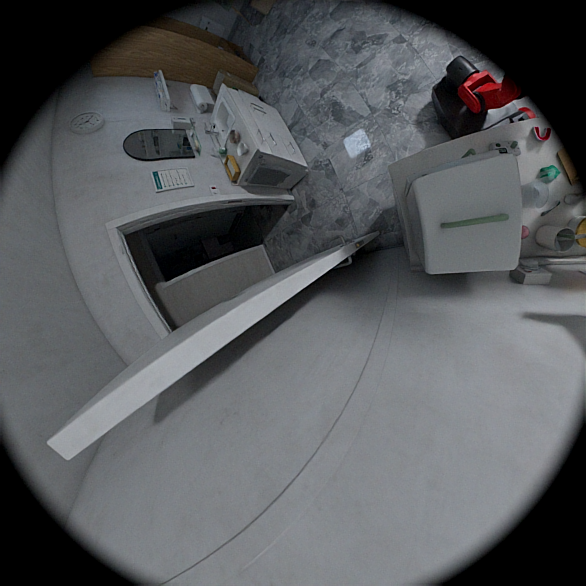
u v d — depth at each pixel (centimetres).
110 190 34.7
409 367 16.8
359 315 37.5
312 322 45.8
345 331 34.0
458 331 15.4
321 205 136.2
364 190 95.7
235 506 6.7
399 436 9.5
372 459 8.7
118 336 49.9
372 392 16.7
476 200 9.5
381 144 59.1
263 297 21.6
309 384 23.8
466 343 12.7
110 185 33.5
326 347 31.7
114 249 45.6
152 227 128.8
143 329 62.0
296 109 70.7
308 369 27.6
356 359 24.4
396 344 22.3
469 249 15.1
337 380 22.0
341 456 10.5
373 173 80.3
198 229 209.8
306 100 58.8
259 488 8.9
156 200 59.6
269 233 227.1
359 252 137.4
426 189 16.3
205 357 15.2
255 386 28.2
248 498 7.7
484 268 13.6
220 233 280.2
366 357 23.6
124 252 50.6
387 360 20.4
